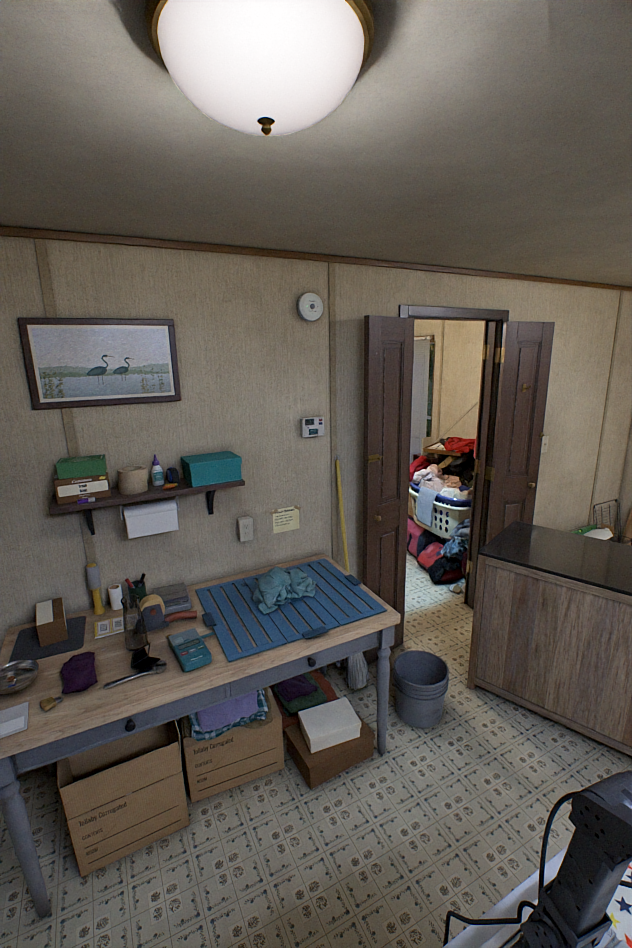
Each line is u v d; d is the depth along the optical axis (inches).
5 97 30.59
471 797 72.47
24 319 62.85
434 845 65.30
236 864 63.29
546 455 125.44
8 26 23.97
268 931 55.47
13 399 65.05
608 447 139.05
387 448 94.27
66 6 22.78
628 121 35.48
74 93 30.50
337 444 92.64
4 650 65.40
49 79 28.83
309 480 91.47
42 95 30.56
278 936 54.95
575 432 129.36
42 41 25.28
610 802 19.03
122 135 36.58
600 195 52.52
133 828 64.13
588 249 80.09
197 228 63.58
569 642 80.75
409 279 91.79
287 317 81.60
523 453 114.72
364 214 58.91
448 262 90.34
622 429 140.51
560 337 117.23
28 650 65.28
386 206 55.87
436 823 68.48
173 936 55.03
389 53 27.24
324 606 75.41
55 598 73.86
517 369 108.48
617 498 148.28
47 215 55.92
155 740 75.75
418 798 72.56
